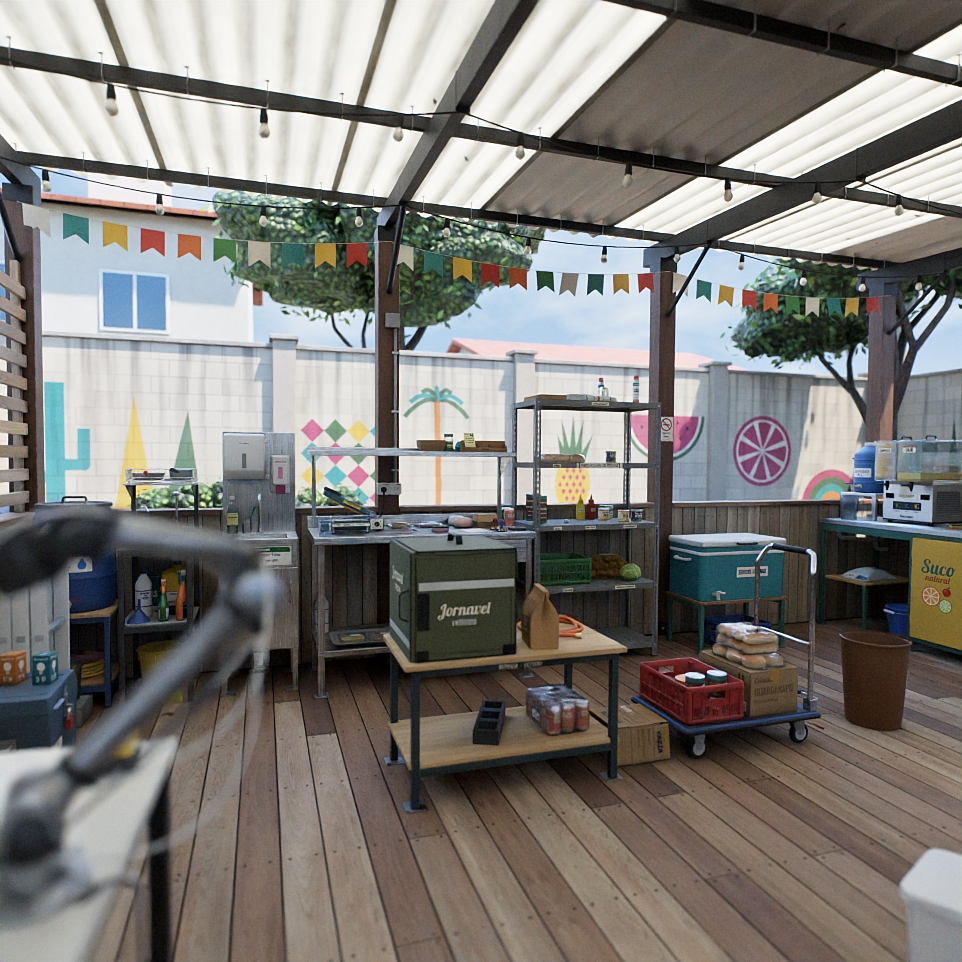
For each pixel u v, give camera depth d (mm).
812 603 3132
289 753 3014
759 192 4196
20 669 2648
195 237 3995
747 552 4675
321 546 3703
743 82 2973
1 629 2797
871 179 3960
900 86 2976
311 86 3066
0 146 3406
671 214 4699
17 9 2502
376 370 4437
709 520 5219
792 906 1999
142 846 2285
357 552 4393
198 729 3275
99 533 801
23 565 763
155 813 1239
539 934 1873
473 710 3547
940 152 3567
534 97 3128
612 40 2633
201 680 3998
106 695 3541
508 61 2799
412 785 2525
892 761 2975
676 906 1996
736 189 4159
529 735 2809
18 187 3727
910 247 5345
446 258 9747
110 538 821
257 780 2760
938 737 3239
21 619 2818
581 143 3524
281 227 9596
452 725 2910
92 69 2828
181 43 2754
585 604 4917
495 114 3256
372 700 3684
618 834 2379
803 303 9239
